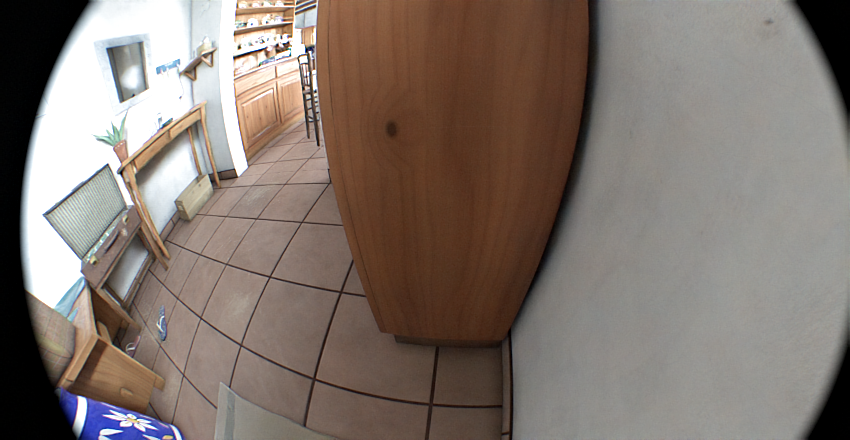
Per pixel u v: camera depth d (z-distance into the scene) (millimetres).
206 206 1235
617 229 223
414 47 224
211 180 1525
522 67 231
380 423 502
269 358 592
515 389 500
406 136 301
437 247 419
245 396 447
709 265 82
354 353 665
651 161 157
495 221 377
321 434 428
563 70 224
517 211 363
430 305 532
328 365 622
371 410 531
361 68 241
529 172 321
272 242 995
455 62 236
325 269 902
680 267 117
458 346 692
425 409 547
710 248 82
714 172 74
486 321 566
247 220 1112
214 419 299
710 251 82
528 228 382
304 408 491
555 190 334
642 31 99
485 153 309
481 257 428
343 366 627
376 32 209
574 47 199
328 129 294
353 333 716
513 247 409
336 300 804
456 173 331
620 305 200
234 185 1423
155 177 733
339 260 939
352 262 938
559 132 279
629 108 176
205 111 1070
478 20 196
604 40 175
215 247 940
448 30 208
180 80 660
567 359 293
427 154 316
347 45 218
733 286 52
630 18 105
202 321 605
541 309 442
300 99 2359
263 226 1076
